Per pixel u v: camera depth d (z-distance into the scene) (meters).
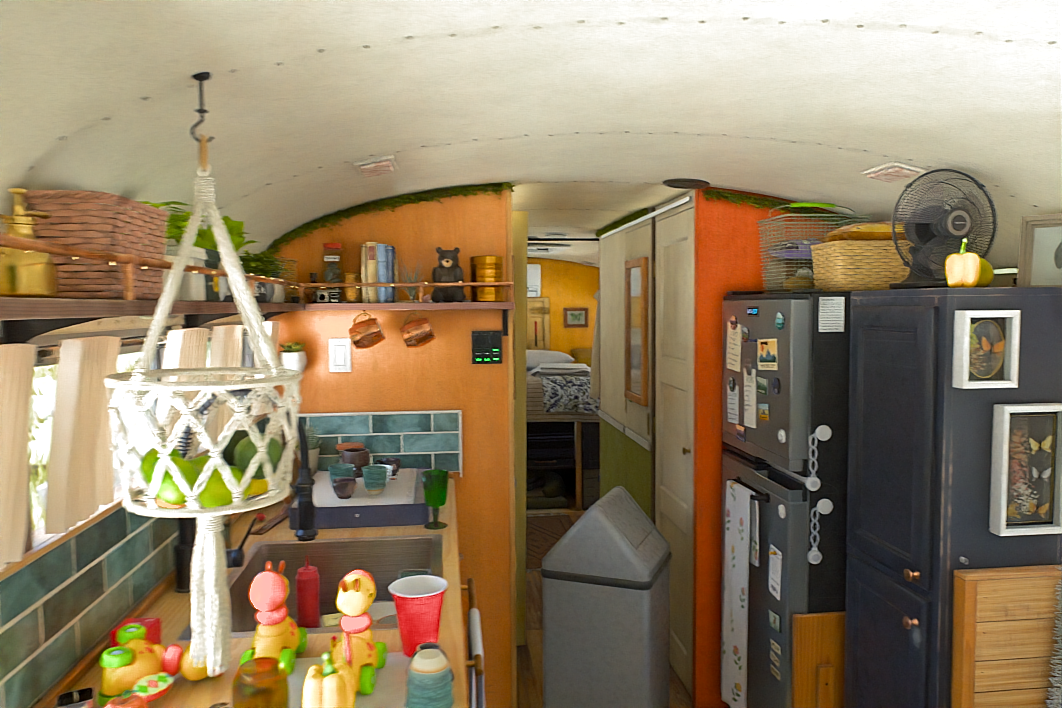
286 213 2.306
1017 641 1.799
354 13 1.014
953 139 1.834
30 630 1.137
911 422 1.899
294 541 1.985
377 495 2.230
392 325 2.675
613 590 2.515
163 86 1.087
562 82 1.489
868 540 2.086
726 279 2.800
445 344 2.699
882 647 2.042
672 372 3.147
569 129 1.911
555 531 5.178
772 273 2.669
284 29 1.017
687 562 2.989
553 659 2.609
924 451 1.836
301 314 2.637
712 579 2.866
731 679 2.576
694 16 1.176
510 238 2.698
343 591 1.232
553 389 5.560
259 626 1.278
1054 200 2.028
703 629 2.874
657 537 2.731
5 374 0.988
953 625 1.818
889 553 1.988
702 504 2.843
